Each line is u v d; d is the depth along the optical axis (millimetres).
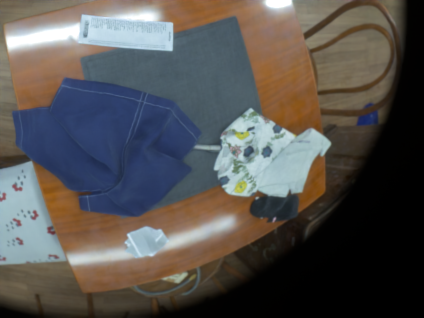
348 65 1284
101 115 556
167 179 485
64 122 548
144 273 439
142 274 438
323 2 1421
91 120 554
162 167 492
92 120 554
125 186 482
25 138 547
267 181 492
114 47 617
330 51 1321
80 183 515
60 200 513
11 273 958
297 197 470
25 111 573
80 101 578
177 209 500
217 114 566
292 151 500
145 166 488
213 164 530
